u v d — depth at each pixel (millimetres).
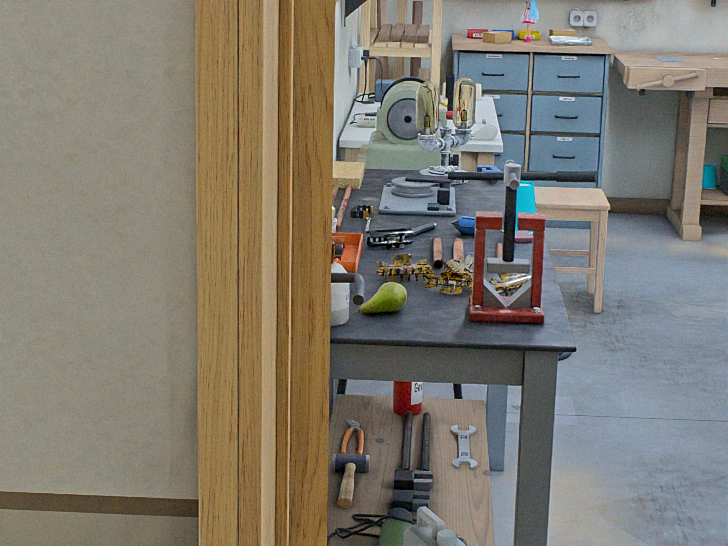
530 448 2676
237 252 1270
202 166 1252
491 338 2638
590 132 7249
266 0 1231
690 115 7120
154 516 1351
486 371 2663
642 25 7545
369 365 2672
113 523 1355
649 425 4711
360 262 3146
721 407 4890
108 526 1356
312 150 1467
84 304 1302
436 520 2974
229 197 1257
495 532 3905
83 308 1303
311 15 1432
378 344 2620
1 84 1255
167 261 1287
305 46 1440
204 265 1274
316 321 1513
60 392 1325
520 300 2758
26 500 1354
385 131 4326
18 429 1336
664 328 5757
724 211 7759
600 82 7183
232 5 1215
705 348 5517
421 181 3772
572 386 5063
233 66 1228
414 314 2775
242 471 1322
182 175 1267
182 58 1241
